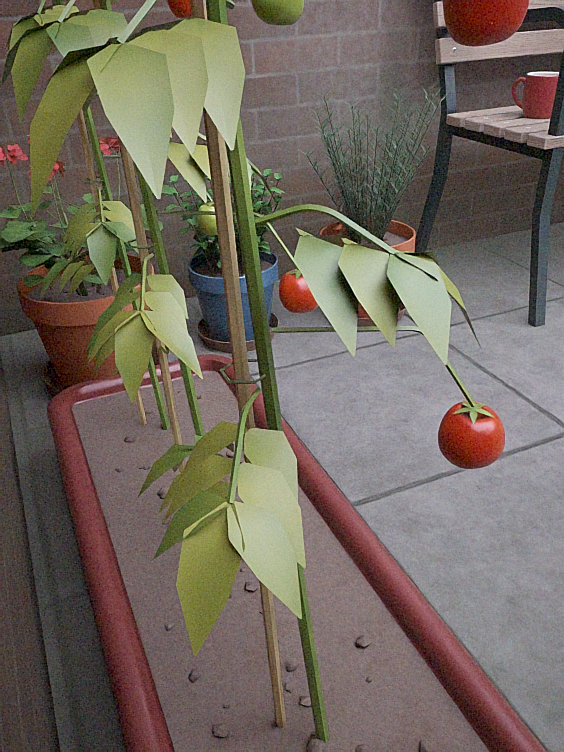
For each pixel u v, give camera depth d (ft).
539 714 2.447
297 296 2.179
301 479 3.063
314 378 4.572
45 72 4.613
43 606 2.970
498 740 1.966
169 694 2.188
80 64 0.883
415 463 3.735
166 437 3.434
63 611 2.943
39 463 3.870
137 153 0.802
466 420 1.456
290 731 2.063
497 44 5.383
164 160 0.807
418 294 1.123
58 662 2.720
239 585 2.573
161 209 5.373
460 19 1.128
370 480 3.625
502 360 4.679
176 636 2.382
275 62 5.200
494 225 6.808
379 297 1.135
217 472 1.243
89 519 2.821
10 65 1.607
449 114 5.305
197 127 0.867
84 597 3.007
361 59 5.462
